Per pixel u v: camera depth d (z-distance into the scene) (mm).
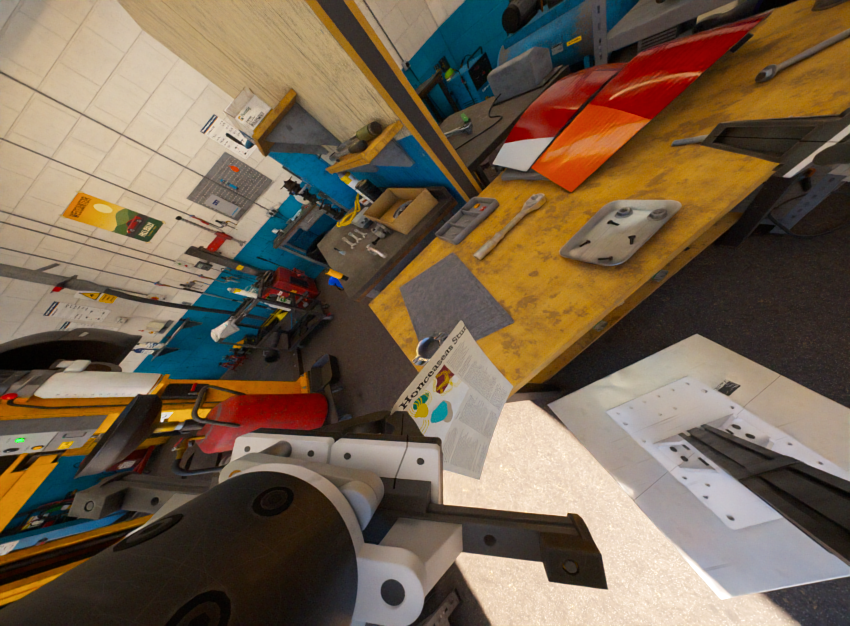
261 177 2831
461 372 228
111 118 2088
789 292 760
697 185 354
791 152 147
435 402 195
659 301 954
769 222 824
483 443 263
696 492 411
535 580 761
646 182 407
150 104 2143
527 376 358
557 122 507
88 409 1232
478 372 258
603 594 671
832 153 117
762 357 723
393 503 69
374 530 66
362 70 445
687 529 402
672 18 526
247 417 1250
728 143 181
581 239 414
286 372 2723
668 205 346
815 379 649
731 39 342
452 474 1078
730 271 872
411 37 2735
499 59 2356
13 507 1050
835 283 714
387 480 77
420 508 68
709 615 567
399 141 625
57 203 2226
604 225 403
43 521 3867
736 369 462
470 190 738
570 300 378
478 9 2398
